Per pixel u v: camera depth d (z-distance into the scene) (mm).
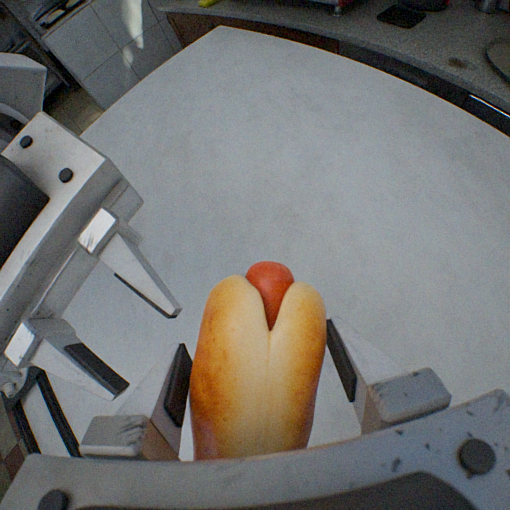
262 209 496
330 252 439
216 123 611
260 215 493
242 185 526
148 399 69
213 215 517
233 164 551
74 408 443
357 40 649
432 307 370
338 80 579
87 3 1012
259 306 79
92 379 87
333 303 410
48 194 85
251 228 488
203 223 516
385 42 610
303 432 79
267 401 75
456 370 329
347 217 453
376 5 698
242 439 75
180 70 757
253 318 77
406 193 442
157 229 538
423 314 370
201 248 497
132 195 111
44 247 84
